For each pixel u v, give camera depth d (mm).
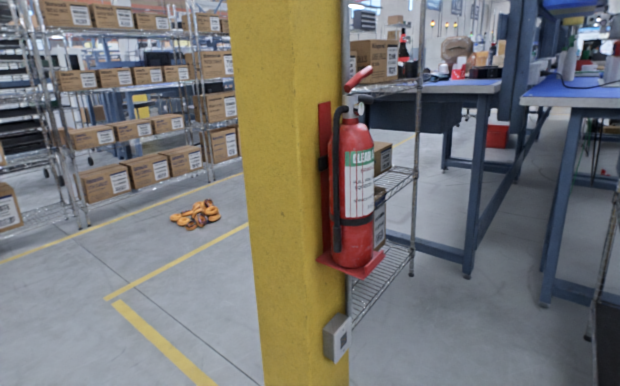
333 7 772
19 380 1379
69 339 1579
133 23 2833
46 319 1718
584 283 1745
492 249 2093
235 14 764
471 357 1360
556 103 1347
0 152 2273
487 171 3197
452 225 2415
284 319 922
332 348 917
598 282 1334
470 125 5698
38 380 1374
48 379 1376
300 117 731
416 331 1505
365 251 795
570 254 1995
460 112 2106
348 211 760
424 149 4411
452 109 1959
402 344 1441
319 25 741
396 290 1777
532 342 1413
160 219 2799
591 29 3713
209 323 1625
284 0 669
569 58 1903
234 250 2259
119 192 2924
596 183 2672
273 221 853
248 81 789
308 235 814
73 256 2305
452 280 1829
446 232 2325
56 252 2371
